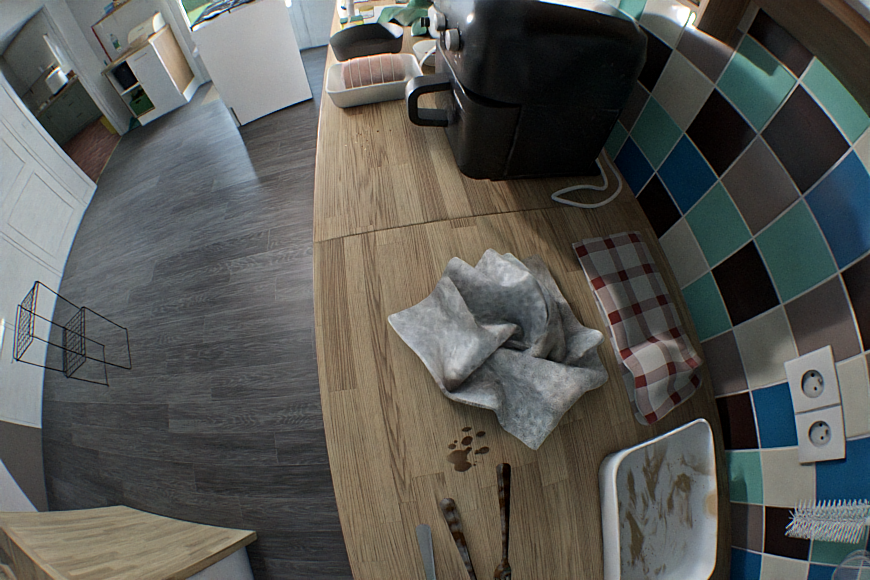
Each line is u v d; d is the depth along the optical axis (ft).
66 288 4.672
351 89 1.829
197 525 2.969
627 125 1.549
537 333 1.233
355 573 0.916
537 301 1.204
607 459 1.040
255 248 4.957
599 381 1.152
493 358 1.192
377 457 1.132
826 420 0.432
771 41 0.413
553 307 1.191
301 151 5.920
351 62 1.823
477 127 1.271
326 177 1.711
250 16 4.131
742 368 0.978
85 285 4.701
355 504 1.049
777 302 0.766
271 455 3.634
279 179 5.604
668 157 1.300
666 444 1.080
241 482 3.433
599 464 1.091
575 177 1.723
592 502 1.023
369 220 1.578
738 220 0.938
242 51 4.754
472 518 1.027
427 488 1.082
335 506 3.392
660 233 1.518
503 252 1.501
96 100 5.466
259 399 3.949
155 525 2.525
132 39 4.641
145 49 4.909
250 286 4.665
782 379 0.724
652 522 0.929
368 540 0.985
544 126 1.282
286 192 5.452
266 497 3.376
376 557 0.953
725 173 0.951
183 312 4.468
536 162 1.516
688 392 1.103
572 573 0.886
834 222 0.426
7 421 2.026
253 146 6.100
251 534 3.012
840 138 0.299
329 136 1.868
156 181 5.901
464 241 1.525
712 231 1.117
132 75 5.493
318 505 3.385
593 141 1.393
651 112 1.309
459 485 1.086
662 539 0.881
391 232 1.547
